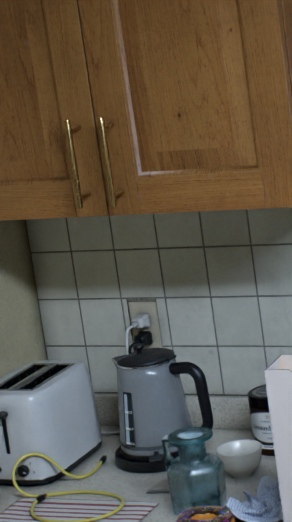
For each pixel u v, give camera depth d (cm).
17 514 293.7
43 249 339.4
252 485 291.9
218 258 319.3
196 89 277.1
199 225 319.5
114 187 290.1
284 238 311.1
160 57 278.9
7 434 307.6
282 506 259.9
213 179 279.8
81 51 286.2
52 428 308.2
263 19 267.5
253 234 314.1
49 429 307.6
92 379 341.8
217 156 278.8
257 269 315.7
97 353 339.5
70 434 313.8
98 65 285.2
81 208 294.7
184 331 327.6
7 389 310.7
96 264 333.8
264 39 268.4
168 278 326.2
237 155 276.9
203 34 273.7
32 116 294.9
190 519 270.4
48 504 296.7
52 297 341.4
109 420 340.5
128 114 284.9
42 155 296.0
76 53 286.8
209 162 280.1
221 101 275.3
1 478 310.8
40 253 340.1
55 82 290.6
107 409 340.0
